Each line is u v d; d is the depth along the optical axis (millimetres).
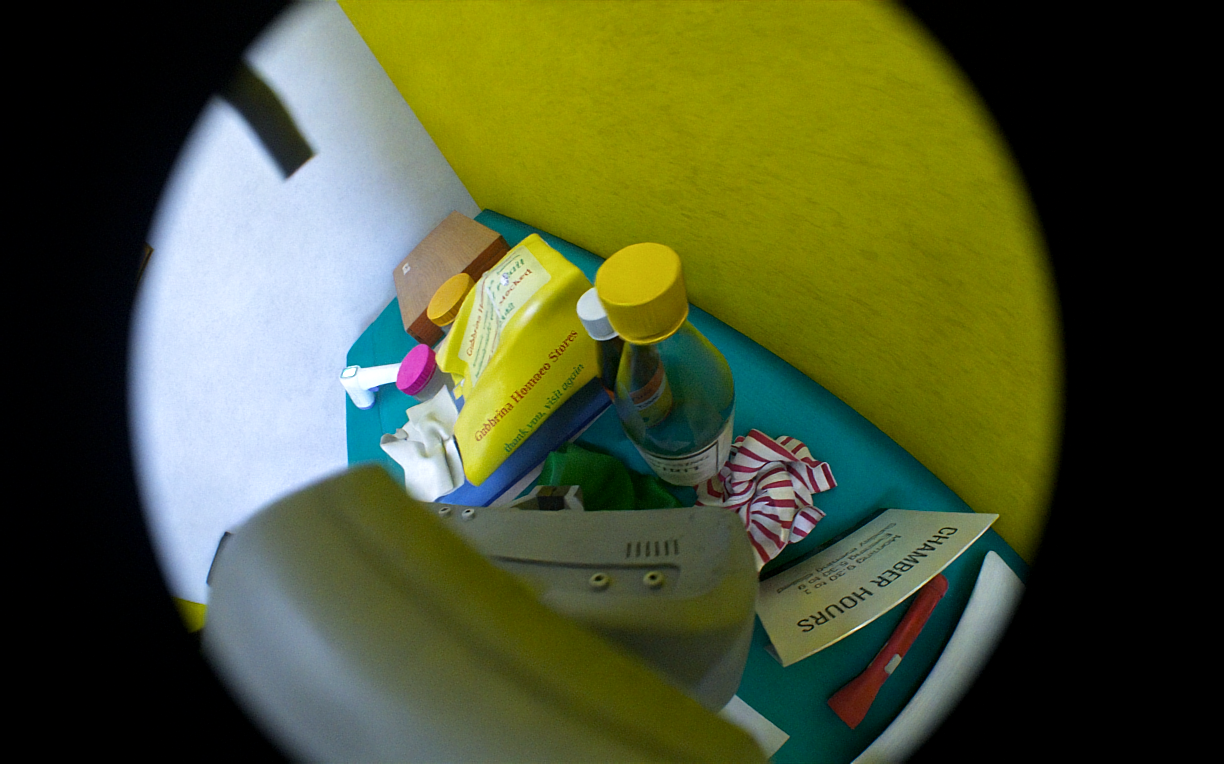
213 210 410
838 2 59
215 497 705
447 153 773
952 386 141
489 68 297
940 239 101
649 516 123
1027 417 85
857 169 121
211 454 656
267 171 485
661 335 113
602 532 116
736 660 61
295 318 761
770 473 220
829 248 179
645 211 336
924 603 130
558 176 424
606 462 258
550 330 252
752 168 185
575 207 466
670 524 114
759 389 300
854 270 172
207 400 597
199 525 656
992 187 58
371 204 768
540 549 108
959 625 102
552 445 348
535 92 288
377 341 741
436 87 445
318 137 542
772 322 298
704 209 260
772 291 266
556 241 588
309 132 515
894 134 88
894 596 91
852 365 232
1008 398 97
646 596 81
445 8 225
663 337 112
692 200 264
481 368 323
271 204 542
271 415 820
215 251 466
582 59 205
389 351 672
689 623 59
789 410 277
